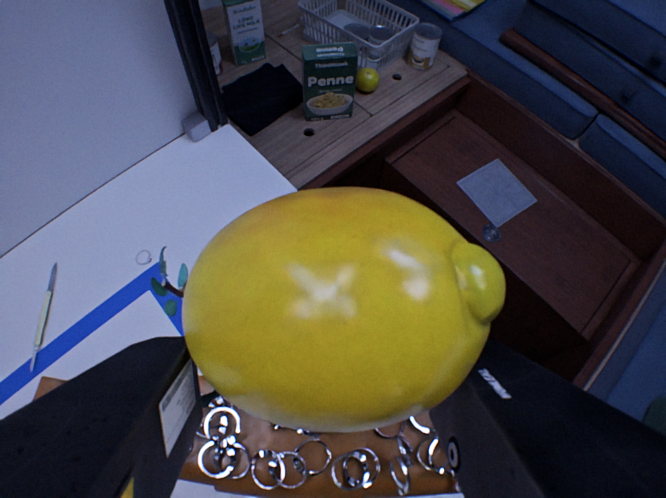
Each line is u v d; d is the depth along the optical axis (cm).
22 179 42.3
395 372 6.4
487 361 8.8
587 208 105.0
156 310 44.6
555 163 105.0
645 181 87.7
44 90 37.4
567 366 88.3
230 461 21.4
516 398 7.3
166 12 41.3
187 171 53.5
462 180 109.1
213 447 21.9
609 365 70.1
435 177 109.4
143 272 46.6
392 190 120.1
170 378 8.2
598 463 5.4
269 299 6.7
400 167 110.5
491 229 103.6
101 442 5.9
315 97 91.7
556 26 88.2
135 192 51.8
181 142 55.8
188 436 9.1
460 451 8.2
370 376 6.4
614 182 93.6
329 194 7.8
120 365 8.4
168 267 47.0
